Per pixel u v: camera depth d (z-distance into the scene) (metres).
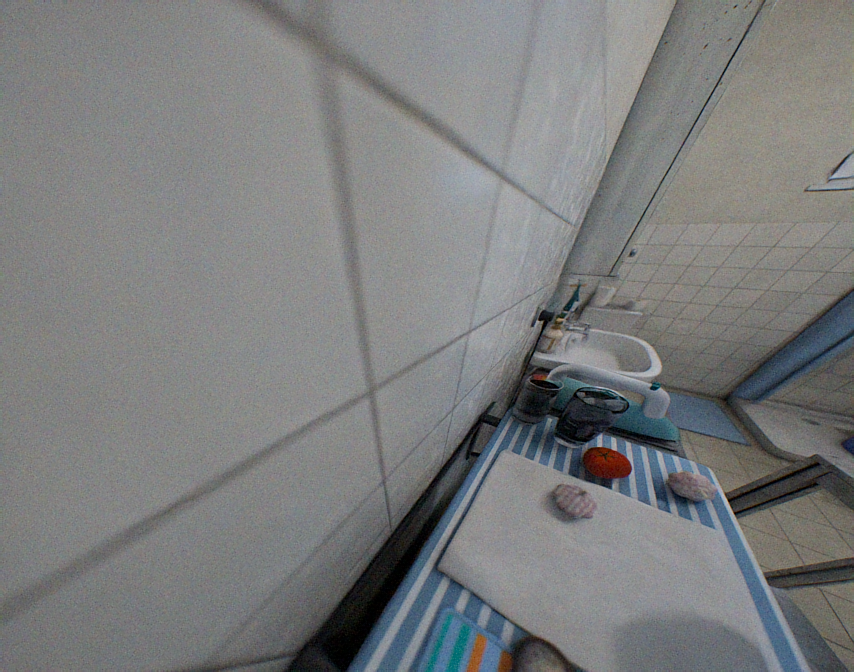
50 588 0.062
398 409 0.189
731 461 1.386
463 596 0.264
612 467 0.376
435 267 0.146
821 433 1.579
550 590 0.269
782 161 1.264
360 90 0.072
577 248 0.669
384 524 0.300
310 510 0.147
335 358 0.110
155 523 0.076
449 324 0.199
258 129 0.057
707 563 0.296
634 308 1.814
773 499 0.517
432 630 0.241
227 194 0.058
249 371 0.080
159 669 0.103
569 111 0.215
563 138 0.233
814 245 1.360
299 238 0.075
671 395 1.997
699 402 1.913
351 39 0.065
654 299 1.834
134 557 0.076
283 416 0.100
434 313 0.170
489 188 0.158
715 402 1.918
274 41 0.053
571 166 0.300
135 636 0.088
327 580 0.221
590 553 0.303
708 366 1.908
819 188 1.247
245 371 0.079
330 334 0.102
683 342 1.898
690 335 1.853
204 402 0.073
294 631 0.209
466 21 0.091
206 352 0.068
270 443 0.100
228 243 0.062
